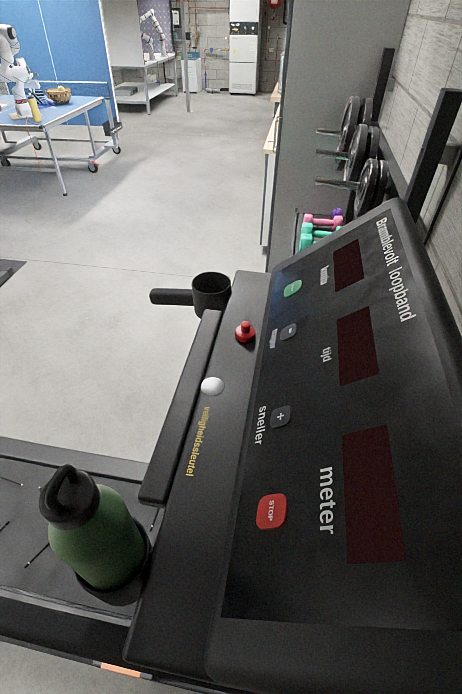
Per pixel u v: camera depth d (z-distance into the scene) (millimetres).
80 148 5241
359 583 289
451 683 218
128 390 2064
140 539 395
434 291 449
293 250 1581
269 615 319
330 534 332
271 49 7870
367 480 342
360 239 637
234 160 4880
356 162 1166
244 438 500
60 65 4346
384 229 607
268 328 646
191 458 501
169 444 516
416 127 1085
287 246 2112
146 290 2746
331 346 503
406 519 298
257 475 438
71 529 287
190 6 7577
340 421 409
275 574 341
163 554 415
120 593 380
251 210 3760
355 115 1323
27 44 4246
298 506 373
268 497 402
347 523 328
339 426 405
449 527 274
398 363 408
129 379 2122
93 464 1567
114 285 2790
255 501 414
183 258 3076
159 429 1884
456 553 260
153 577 398
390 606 265
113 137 4530
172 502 458
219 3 7464
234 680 309
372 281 537
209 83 8532
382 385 403
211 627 349
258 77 8165
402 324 442
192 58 7870
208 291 838
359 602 280
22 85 3403
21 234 3368
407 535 289
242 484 444
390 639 253
